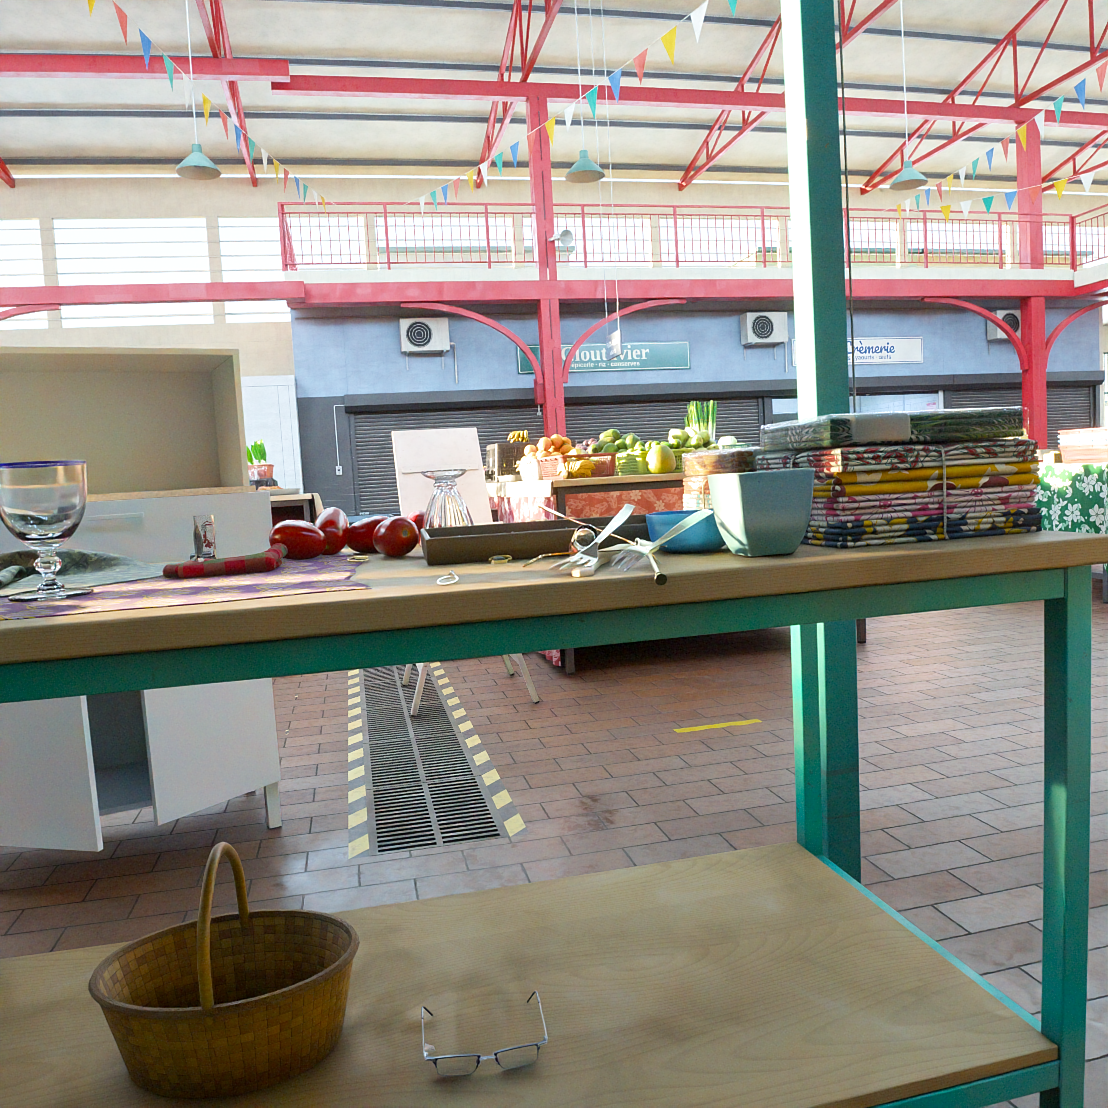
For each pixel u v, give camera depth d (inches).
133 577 42.93
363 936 53.64
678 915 54.08
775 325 641.48
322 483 594.40
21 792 77.83
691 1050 41.19
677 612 33.89
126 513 78.91
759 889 56.78
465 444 208.67
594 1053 41.41
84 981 49.84
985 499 39.84
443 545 41.29
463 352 608.35
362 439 601.16
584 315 624.77
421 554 48.21
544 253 574.44
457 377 607.31
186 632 29.29
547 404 582.20
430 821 94.30
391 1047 42.68
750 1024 42.87
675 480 161.35
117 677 29.69
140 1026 38.66
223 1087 39.34
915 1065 39.04
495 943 52.02
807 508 36.12
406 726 131.89
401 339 585.07
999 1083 38.95
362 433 600.89
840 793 66.55
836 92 62.38
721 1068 39.78
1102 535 37.34
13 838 78.55
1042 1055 39.41
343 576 38.17
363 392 595.84
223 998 46.31
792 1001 44.52
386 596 30.76
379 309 594.08
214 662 30.34
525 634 32.66
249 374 740.00
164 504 80.46
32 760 77.21
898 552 35.30
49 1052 43.30
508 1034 43.24
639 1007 44.86
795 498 35.97
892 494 38.75
